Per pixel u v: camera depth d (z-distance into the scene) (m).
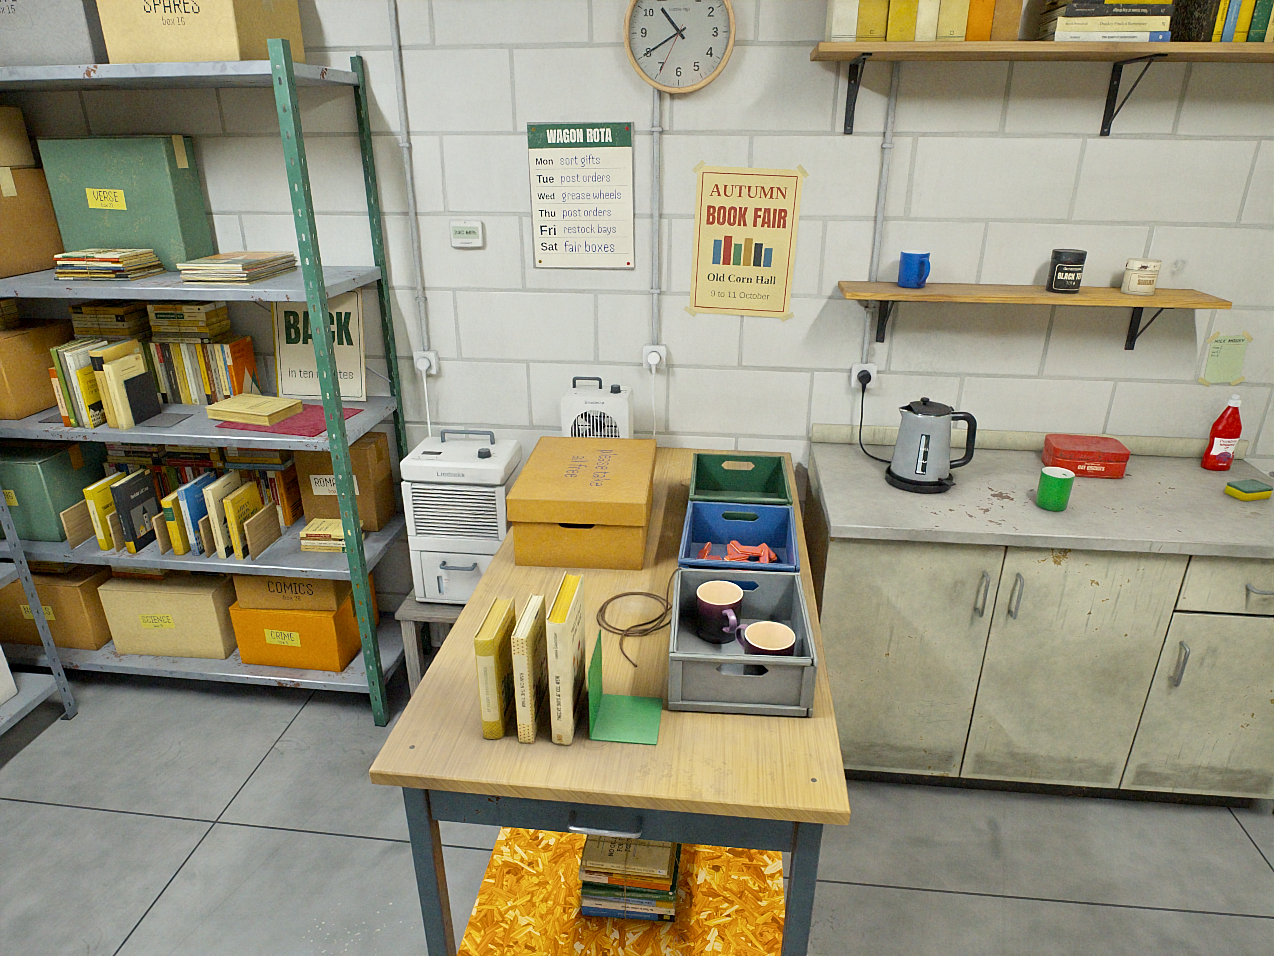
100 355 2.254
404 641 2.570
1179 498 2.128
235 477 2.503
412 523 2.448
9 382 2.366
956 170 2.204
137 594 2.612
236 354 2.501
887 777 2.386
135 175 2.282
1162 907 1.992
